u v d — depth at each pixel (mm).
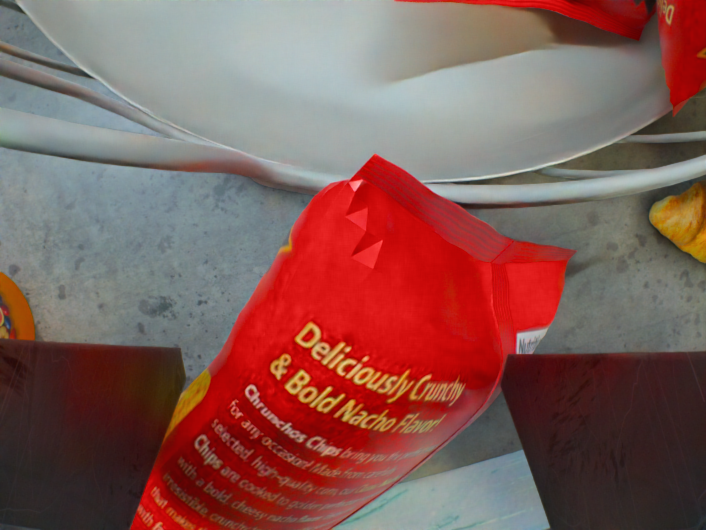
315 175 104
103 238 232
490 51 228
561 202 113
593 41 230
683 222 226
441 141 225
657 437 66
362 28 224
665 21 155
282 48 223
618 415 78
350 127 225
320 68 225
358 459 118
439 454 253
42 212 229
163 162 61
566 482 95
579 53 230
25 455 62
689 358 61
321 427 107
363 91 227
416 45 226
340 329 93
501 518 262
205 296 238
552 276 171
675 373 63
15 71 112
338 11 223
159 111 192
